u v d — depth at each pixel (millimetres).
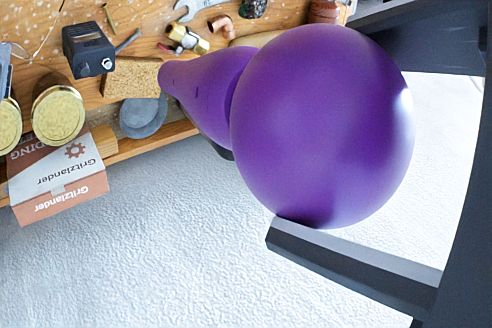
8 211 566
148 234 595
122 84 549
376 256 64
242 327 487
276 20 710
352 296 543
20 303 442
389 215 684
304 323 500
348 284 68
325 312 516
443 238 652
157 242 586
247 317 499
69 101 448
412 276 55
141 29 544
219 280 545
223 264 569
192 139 797
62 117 453
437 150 890
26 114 487
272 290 540
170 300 506
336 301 533
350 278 67
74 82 519
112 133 630
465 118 1072
